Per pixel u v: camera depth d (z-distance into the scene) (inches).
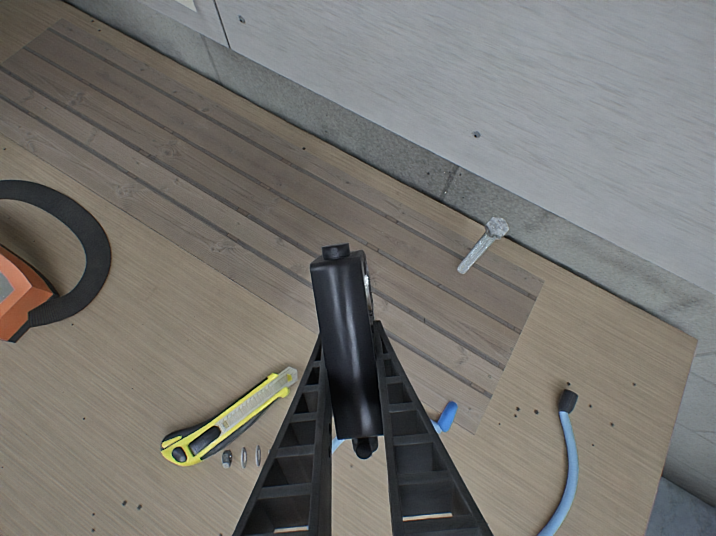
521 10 11.45
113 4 26.51
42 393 18.80
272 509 5.04
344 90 18.60
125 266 21.26
